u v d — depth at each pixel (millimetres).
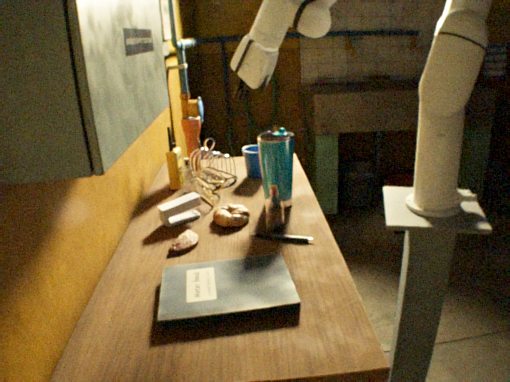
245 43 924
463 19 621
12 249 465
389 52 2871
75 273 648
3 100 395
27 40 374
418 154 829
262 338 581
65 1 368
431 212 822
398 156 3188
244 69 955
